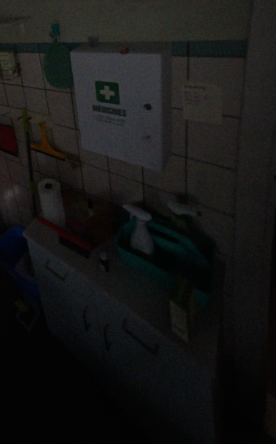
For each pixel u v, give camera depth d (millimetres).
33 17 1255
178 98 932
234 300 1067
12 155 1825
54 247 1217
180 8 831
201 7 794
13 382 1454
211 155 928
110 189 1314
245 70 769
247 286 1010
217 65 819
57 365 1474
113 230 1206
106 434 1265
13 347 1575
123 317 1015
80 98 1070
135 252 1069
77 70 1030
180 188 1053
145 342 979
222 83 828
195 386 887
